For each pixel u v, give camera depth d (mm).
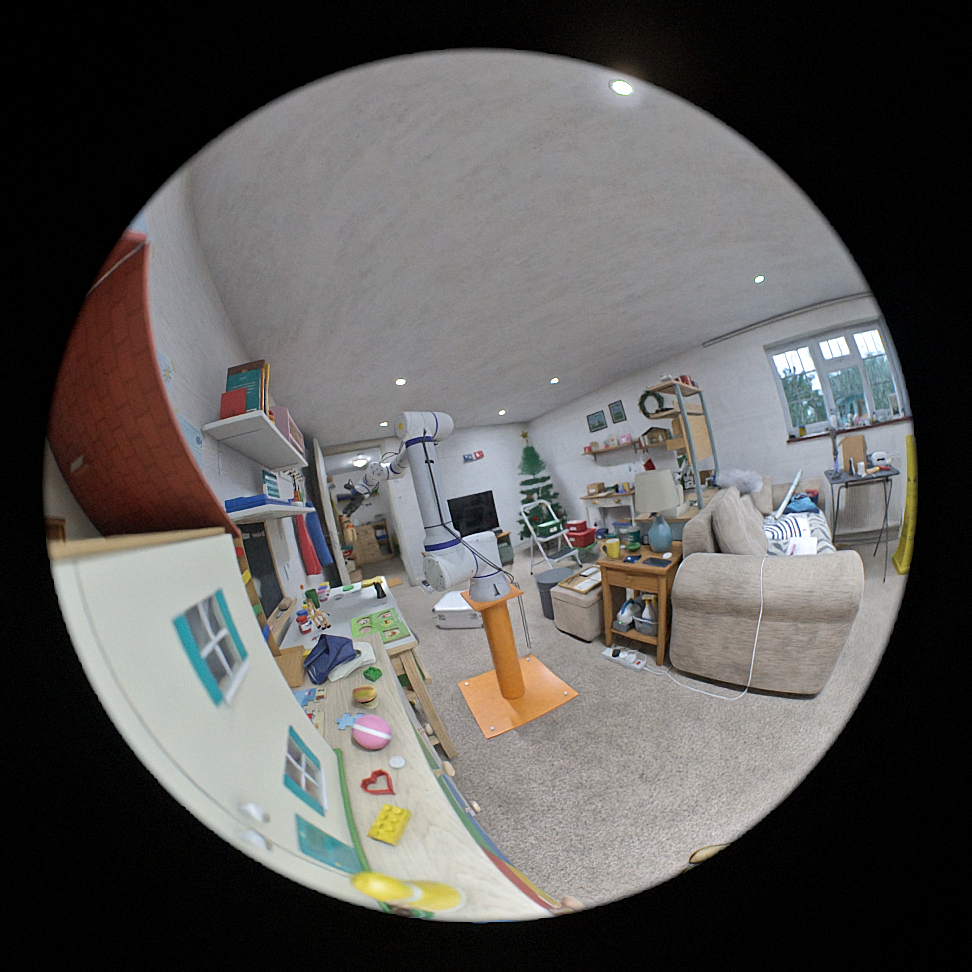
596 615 1507
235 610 191
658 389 1418
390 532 6109
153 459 124
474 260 859
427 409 2812
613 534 3161
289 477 1760
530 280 1039
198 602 128
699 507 1316
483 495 3886
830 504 839
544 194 518
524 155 347
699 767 335
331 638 548
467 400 2813
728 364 1640
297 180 252
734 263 636
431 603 2830
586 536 3009
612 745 672
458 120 201
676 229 568
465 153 334
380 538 5628
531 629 1901
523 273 982
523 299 1198
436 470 1077
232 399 639
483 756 789
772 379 1263
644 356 2171
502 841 308
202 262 295
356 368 1540
